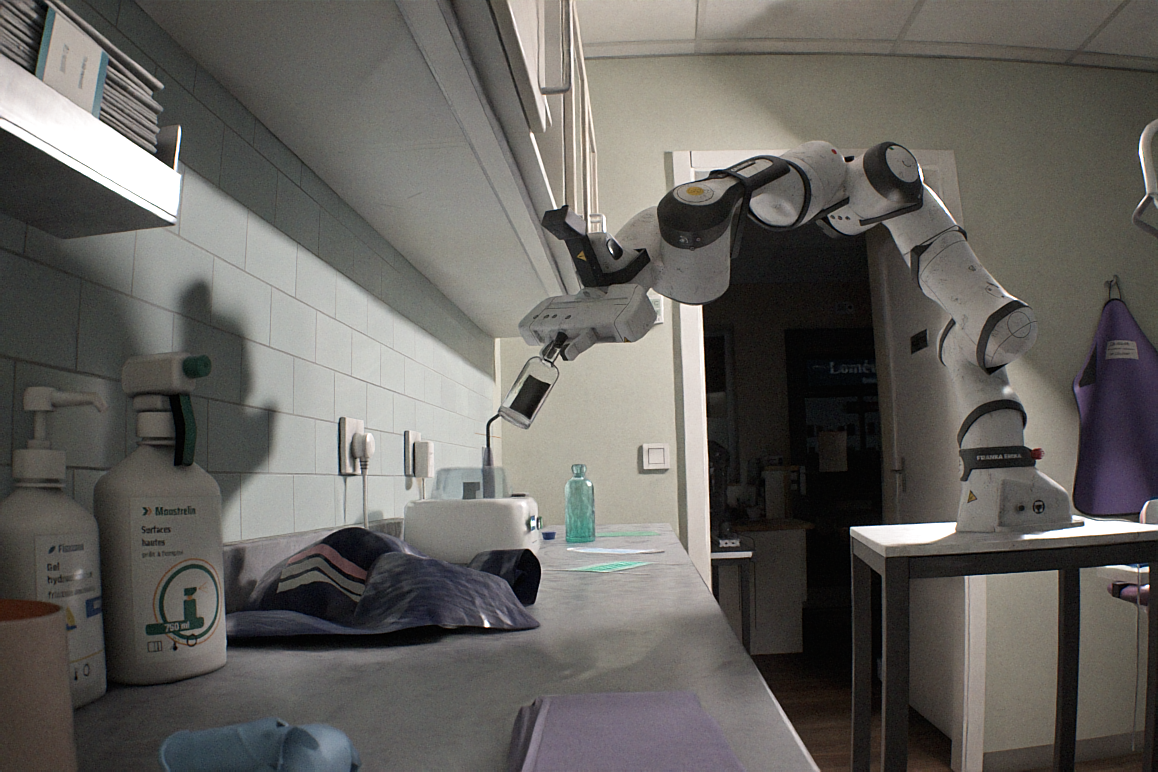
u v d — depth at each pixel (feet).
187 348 2.557
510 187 3.870
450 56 2.587
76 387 1.959
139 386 1.808
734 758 1.066
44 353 1.826
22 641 0.919
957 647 8.494
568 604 2.954
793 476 20.182
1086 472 8.302
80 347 1.979
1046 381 8.496
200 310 2.647
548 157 5.049
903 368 11.475
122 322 2.181
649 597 3.076
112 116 1.641
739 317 20.642
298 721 1.451
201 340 2.652
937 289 4.521
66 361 1.917
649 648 2.137
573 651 2.125
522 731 1.261
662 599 3.014
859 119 8.914
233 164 2.873
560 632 2.403
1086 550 3.685
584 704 1.376
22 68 1.267
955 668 8.524
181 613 1.719
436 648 2.176
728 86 9.046
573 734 1.200
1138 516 8.273
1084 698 8.117
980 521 4.338
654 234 3.980
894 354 11.881
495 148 3.389
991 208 8.720
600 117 9.102
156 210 1.780
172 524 1.723
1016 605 8.284
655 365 8.791
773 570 15.520
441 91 2.863
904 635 3.820
